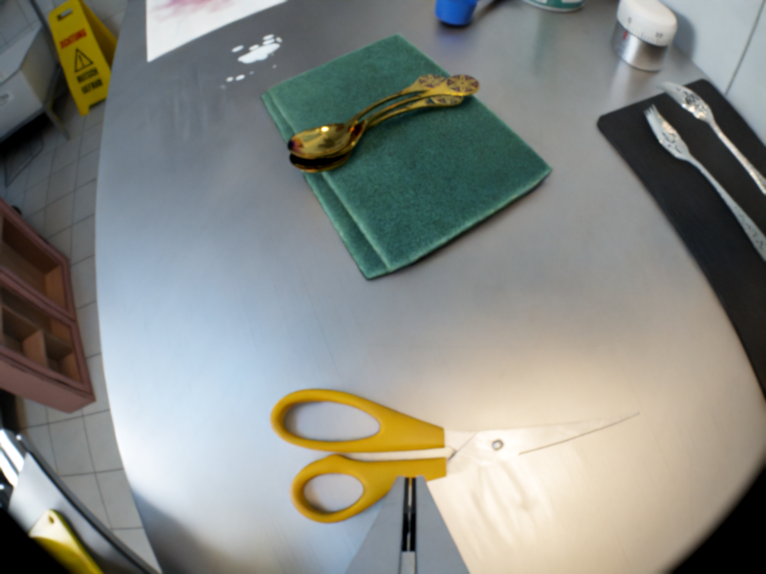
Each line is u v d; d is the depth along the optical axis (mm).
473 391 211
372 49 354
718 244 228
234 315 249
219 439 208
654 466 166
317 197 285
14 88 1428
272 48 391
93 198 1543
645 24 292
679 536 133
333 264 262
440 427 195
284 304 251
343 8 420
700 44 320
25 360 816
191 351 238
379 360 227
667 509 147
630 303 223
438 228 254
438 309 239
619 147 282
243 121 339
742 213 234
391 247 251
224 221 288
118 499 892
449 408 208
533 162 273
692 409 178
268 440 207
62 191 1599
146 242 286
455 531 169
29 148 1800
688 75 328
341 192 275
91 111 1892
